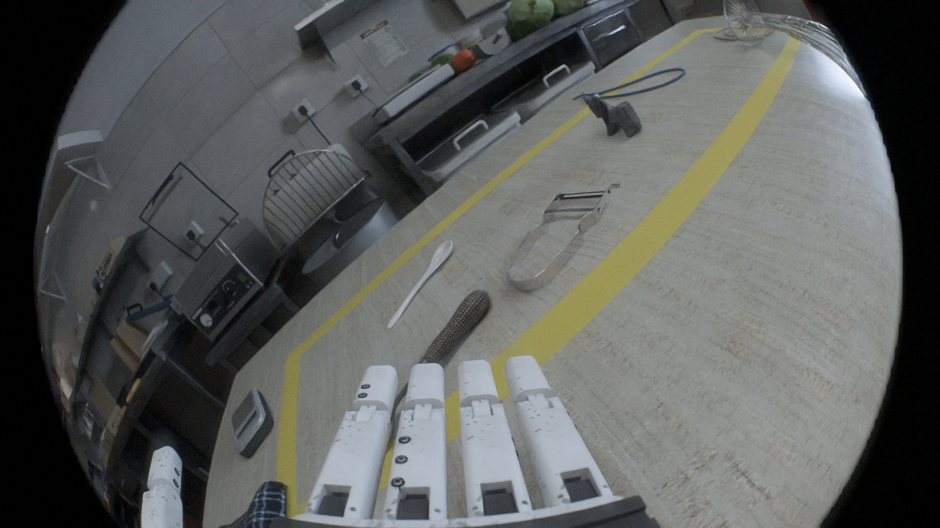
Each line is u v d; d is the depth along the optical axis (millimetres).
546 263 316
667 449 138
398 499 70
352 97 1395
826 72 202
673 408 152
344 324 488
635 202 300
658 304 208
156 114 1031
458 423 234
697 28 654
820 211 151
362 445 89
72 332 982
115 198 1037
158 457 79
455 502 184
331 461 81
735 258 188
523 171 521
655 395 165
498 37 947
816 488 59
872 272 90
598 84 676
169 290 1308
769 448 100
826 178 157
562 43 1188
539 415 102
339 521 54
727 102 321
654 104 435
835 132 164
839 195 140
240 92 1196
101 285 958
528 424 99
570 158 458
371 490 77
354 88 1344
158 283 1241
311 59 1273
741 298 167
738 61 381
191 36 967
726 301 173
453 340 290
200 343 1446
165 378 1393
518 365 137
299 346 537
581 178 396
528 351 249
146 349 1048
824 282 125
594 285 258
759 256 175
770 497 81
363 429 97
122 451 895
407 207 1667
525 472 177
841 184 141
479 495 70
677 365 169
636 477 138
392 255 582
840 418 72
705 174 264
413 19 1368
